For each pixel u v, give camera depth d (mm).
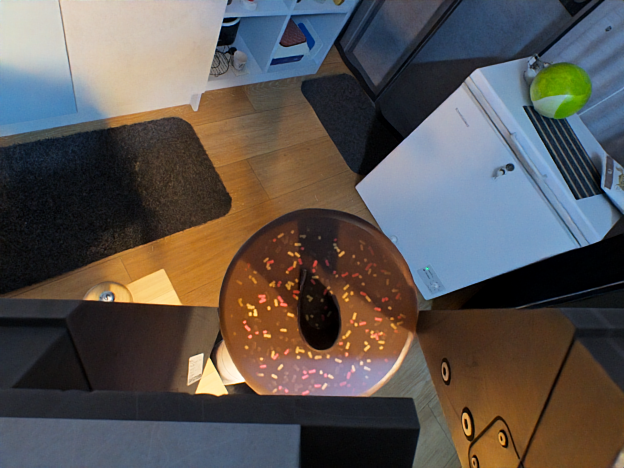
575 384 59
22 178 1296
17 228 1236
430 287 1780
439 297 1907
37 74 1116
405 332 151
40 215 1279
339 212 155
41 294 1197
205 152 1647
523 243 1358
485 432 89
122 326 78
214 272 1463
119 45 1177
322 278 153
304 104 2045
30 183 1303
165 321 100
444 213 1573
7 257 1188
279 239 153
